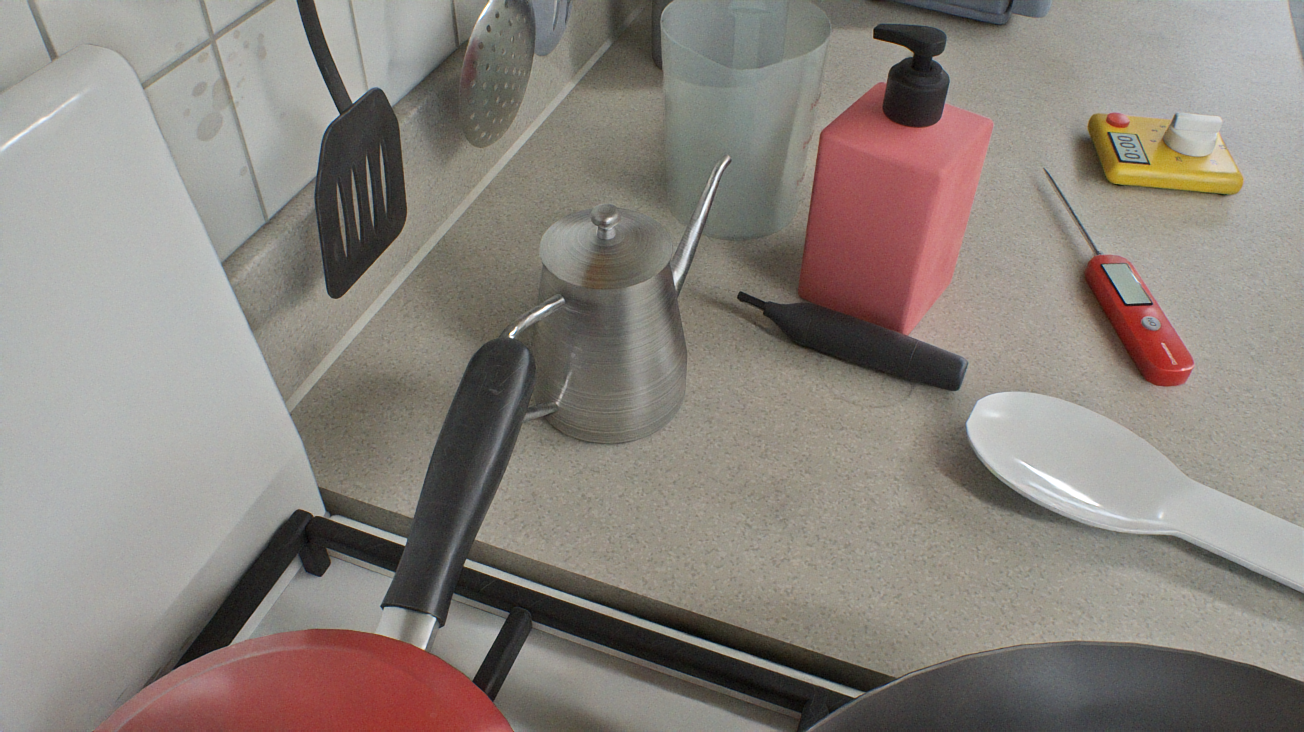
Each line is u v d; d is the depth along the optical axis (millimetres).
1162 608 497
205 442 441
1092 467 557
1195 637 485
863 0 992
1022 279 682
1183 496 537
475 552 531
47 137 342
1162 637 485
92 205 364
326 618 510
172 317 411
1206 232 726
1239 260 703
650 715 476
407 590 382
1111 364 624
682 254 589
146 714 320
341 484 546
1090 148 804
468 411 427
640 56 899
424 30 645
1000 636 485
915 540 526
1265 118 847
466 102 606
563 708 478
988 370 618
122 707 331
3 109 335
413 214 668
